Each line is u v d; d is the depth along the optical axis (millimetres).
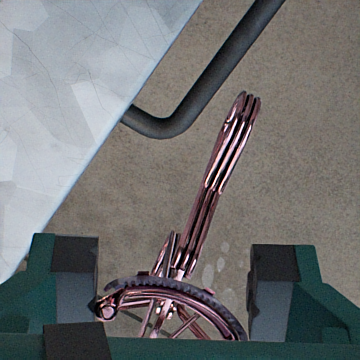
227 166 286
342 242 1455
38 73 352
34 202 386
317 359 196
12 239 398
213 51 1294
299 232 1453
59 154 371
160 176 1419
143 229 1479
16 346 191
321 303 225
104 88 352
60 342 191
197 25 1274
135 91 353
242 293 1533
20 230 395
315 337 230
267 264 236
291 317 236
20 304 216
